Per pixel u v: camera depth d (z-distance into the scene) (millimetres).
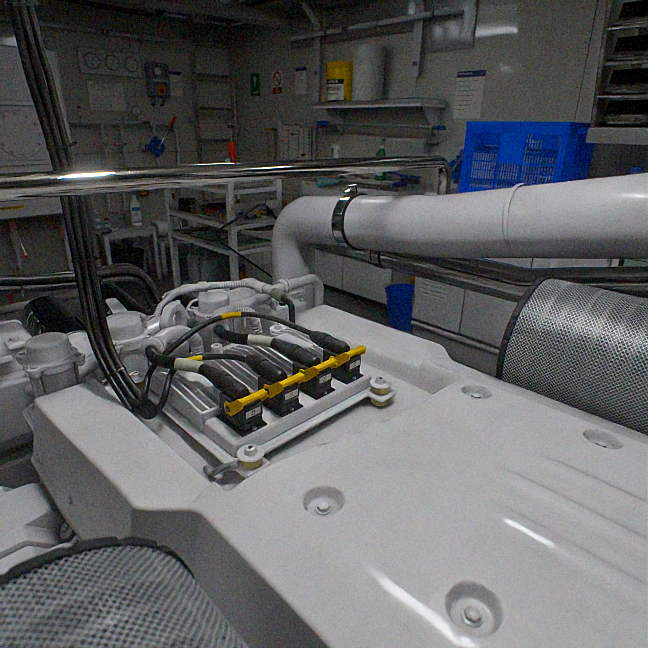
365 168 1260
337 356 951
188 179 914
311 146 4221
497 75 2919
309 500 657
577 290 985
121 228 4015
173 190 4495
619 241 1010
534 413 833
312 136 4180
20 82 3161
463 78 3074
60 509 844
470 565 531
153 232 4027
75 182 774
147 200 4485
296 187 4502
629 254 1027
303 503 639
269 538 594
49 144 805
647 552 539
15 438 1184
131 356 1091
